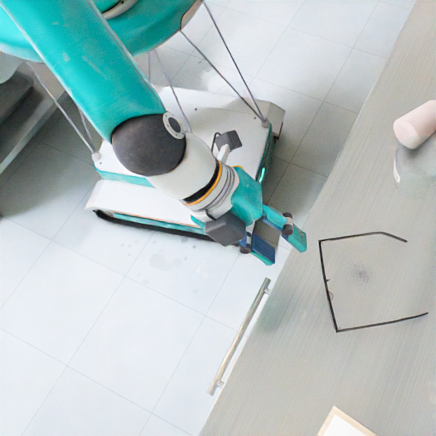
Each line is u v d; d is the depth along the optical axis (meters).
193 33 2.257
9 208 1.854
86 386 1.539
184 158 0.546
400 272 0.793
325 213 0.849
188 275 1.701
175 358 1.570
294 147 1.938
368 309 0.767
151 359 1.571
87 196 1.866
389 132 0.924
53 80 1.927
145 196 1.677
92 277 1.711
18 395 1.534
